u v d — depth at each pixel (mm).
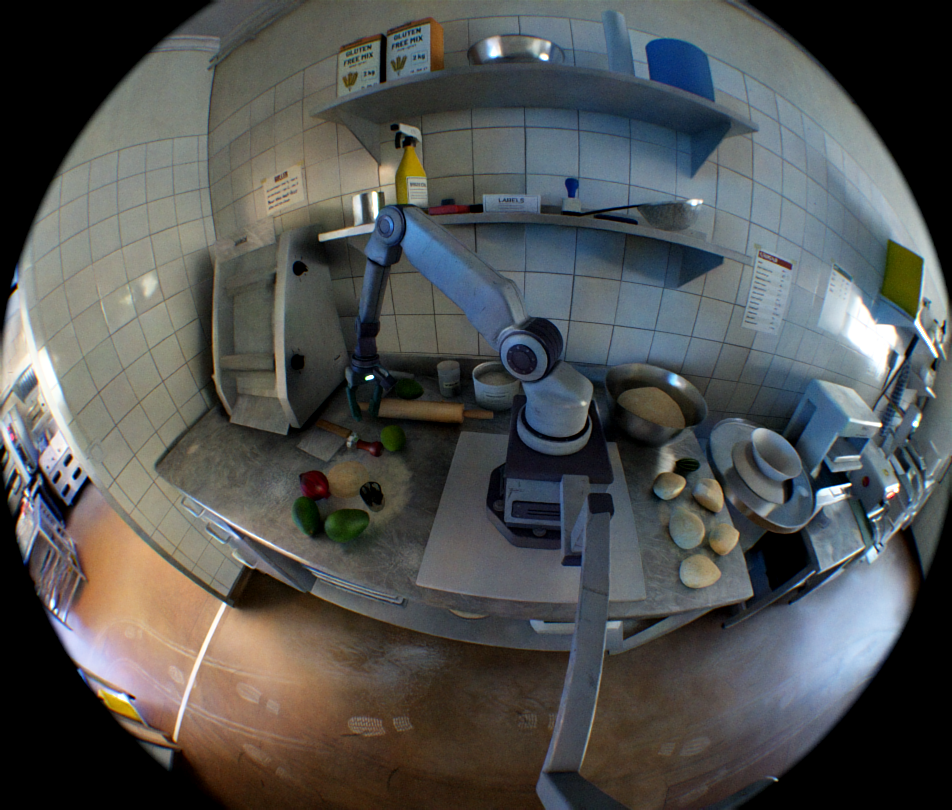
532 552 515
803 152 264
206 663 624
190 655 609
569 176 637
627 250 725
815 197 345
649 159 543
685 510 523
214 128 510
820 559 420
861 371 581
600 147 561
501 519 532
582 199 668
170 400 775
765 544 803
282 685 705
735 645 721
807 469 582
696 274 620
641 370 879
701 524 476
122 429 524
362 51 324
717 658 709
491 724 692
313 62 409
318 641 947
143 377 625
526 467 418
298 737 496
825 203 329
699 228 618
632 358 923
